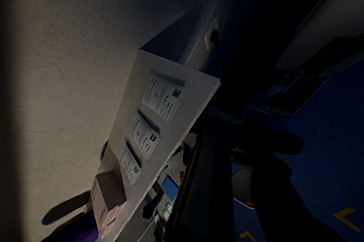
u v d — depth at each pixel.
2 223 0.273
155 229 0.696
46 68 0.174
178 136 0.181
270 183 0.056
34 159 0.239
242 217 1.171
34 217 0.336
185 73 0.175
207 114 0.567
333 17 0.144
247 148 0.067
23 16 0.135
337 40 0.163
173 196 0.679
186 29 0.334
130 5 0.203
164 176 0.751
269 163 0.063
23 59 0.153
